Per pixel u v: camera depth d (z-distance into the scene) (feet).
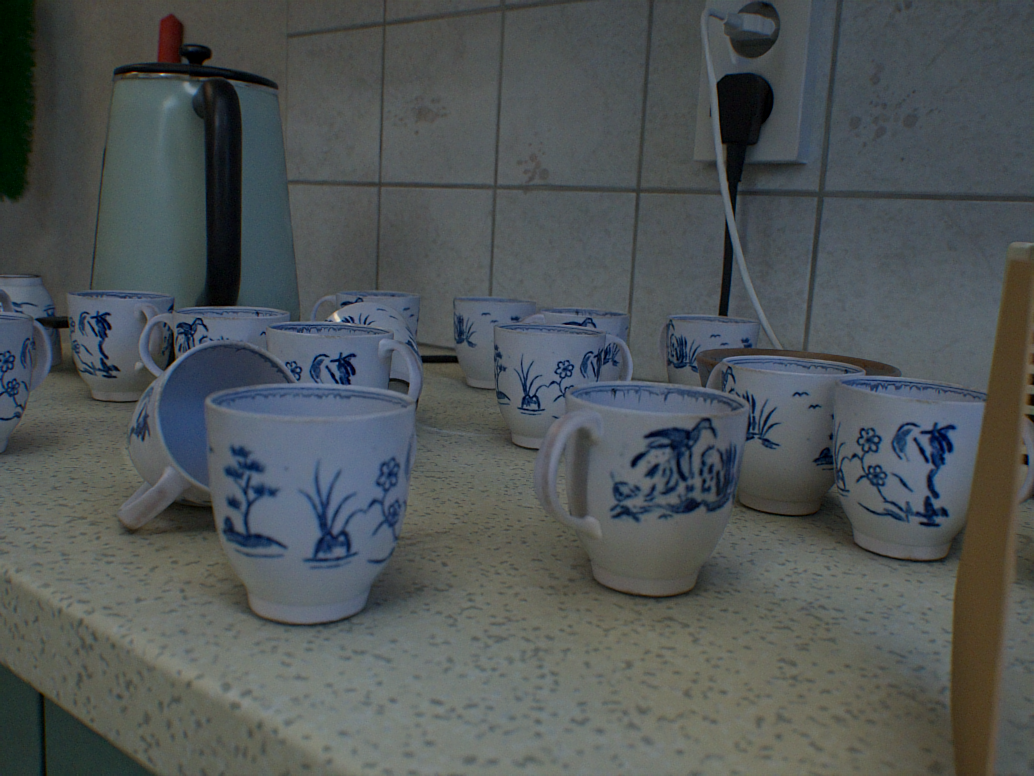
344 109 3.320
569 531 1.314
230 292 2.167
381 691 0.841
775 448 1.392
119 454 1.594
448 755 0.746
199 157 2.294
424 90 3.078
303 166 3.483
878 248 2.229
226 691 0.831
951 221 2.125
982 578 0.726
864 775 0.748
